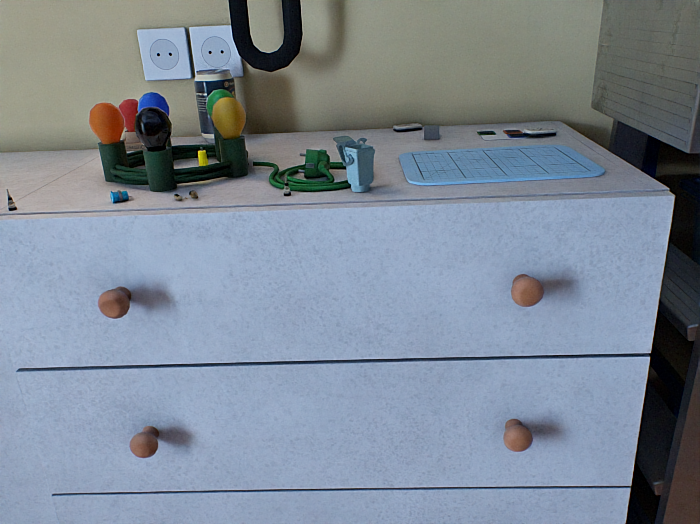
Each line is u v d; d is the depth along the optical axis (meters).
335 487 0.837
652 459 0.870
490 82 1.090
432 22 1.057
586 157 0.835
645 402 0.976
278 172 0.844
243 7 0.999
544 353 0.747
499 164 0.810
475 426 0.791
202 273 0.723
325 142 1.018
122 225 0.704
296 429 0.803
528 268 0.706
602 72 0.932
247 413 0.796
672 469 0.807
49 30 1.084
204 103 1.025
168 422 0.806
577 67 1.076
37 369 0.787
